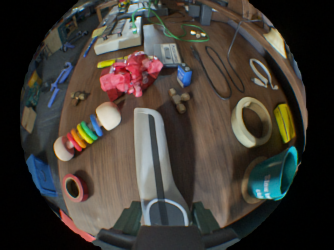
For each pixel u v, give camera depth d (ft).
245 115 0.764
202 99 0.817
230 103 0.805
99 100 0.827
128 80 0.738
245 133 0.626
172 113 0.775
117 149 0.682
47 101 3.909
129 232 0.218
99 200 0.542
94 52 1.116
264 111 0.688
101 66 0.953
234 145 0.679
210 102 0.807
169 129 0.732
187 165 0.642
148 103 0.807
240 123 0.654
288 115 0.642
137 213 0.335
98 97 0.839
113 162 0.649
